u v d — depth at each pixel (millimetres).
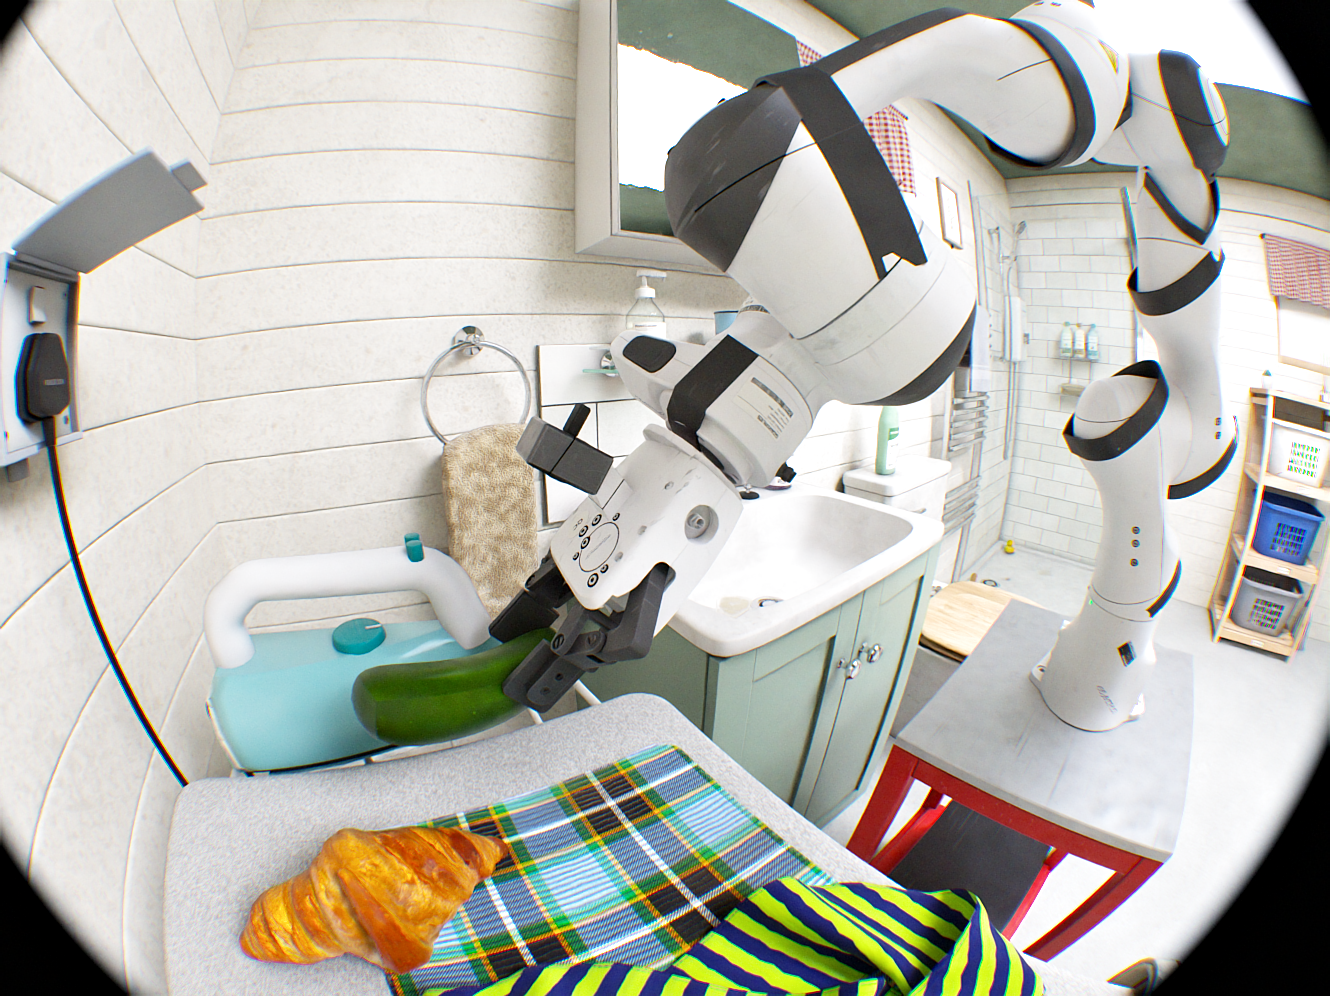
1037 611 544
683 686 518
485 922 128
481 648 315
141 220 146
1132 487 270
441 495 700
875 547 819
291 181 494
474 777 228
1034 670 407
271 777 185
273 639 256
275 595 234
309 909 85
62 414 136
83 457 191
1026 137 181
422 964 88
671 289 861
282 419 554
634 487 266
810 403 265
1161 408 240
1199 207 150
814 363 246
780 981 93
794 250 184
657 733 276
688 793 220
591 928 131
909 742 371
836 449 1199
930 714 403
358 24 466
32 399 94
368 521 643
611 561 234
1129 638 270
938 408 1535
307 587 245
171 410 385
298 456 574
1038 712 346
